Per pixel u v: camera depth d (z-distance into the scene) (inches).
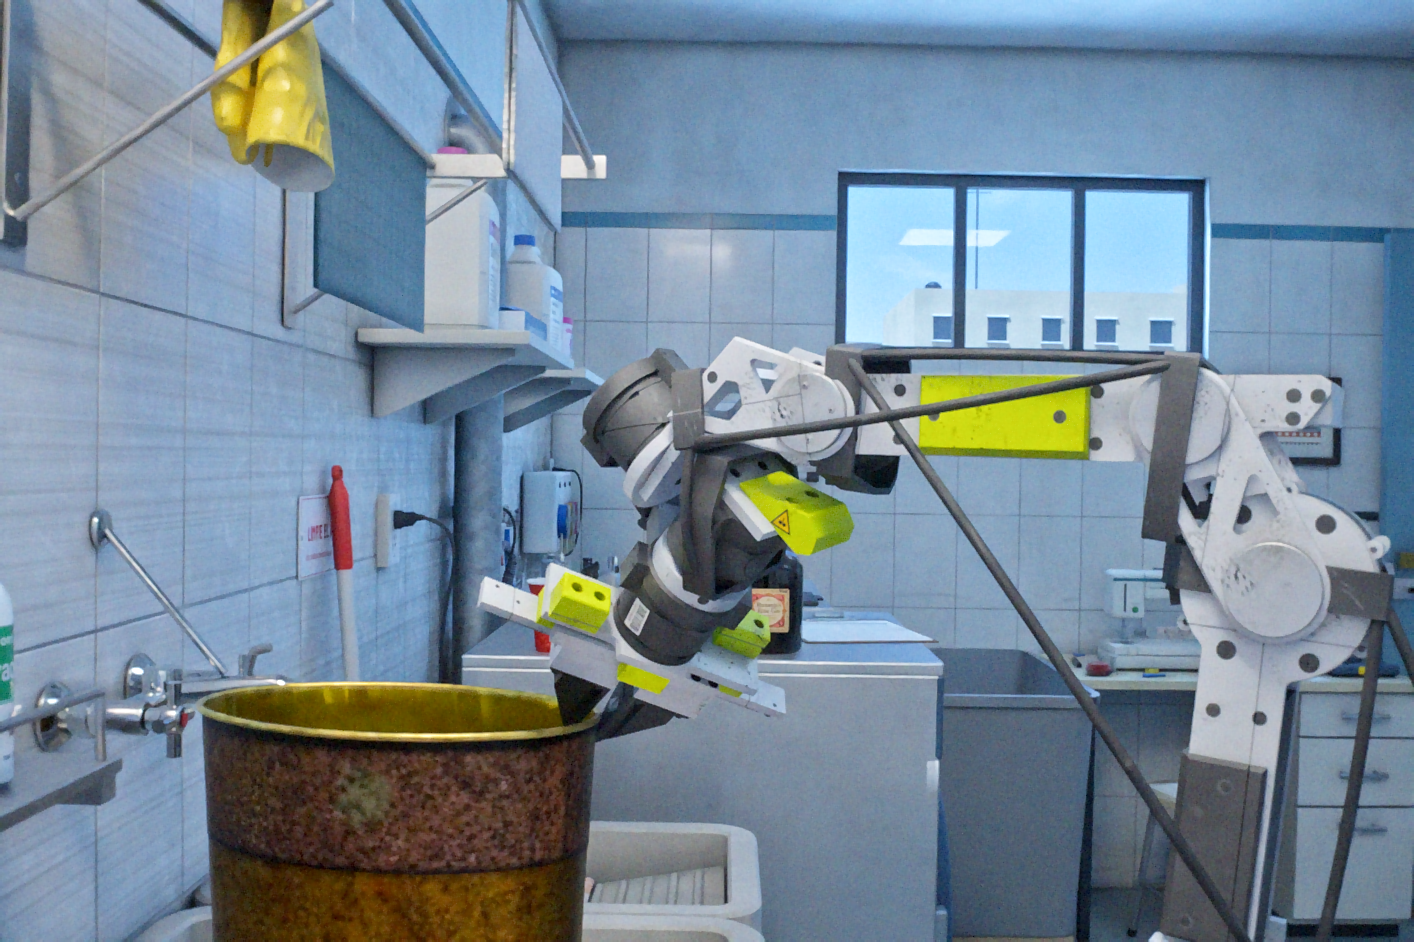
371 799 30.41
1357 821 153.01
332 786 30.56
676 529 29.99
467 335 80.87
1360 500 172.71
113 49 48.01
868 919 82.23
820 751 82.15
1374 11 154.53
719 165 172.94
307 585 72.27
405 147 62.05
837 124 172.75
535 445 158.92
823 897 82.24
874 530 173.28
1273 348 172.63
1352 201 172.29
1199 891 23.91
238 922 32.00
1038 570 173.16
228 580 60.59
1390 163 172.20
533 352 87.30
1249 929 23.67
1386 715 151.25
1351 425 172.63
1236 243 172.49
